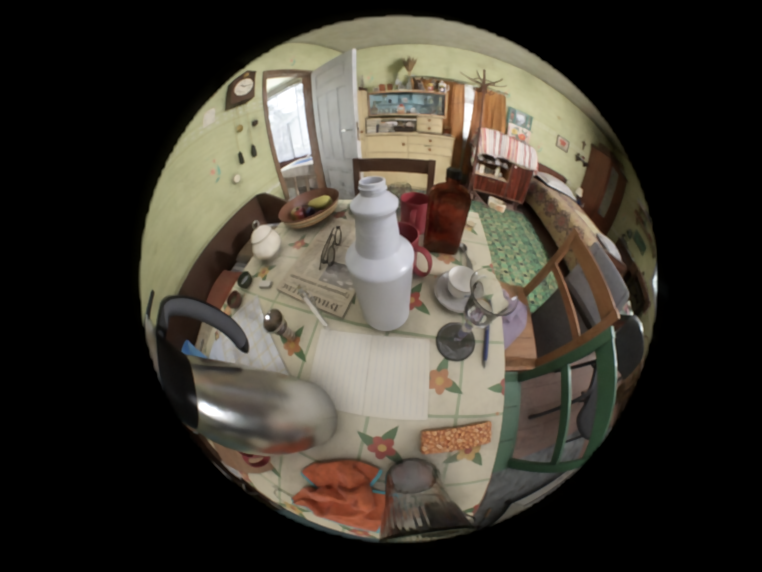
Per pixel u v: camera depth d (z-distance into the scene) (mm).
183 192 284
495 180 1883
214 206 614
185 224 391
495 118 1450
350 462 156
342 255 431
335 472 140
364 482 130
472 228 518
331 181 1923
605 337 175
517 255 1525
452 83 1191
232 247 849
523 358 529
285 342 295
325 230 501
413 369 275
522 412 684
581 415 261
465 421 211
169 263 294
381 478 147
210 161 413
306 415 139
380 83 1362
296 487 96
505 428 370
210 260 654
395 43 658
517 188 1853
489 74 875
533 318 769
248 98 325
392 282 204
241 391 78
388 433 205
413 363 282
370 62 1017
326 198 523
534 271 1395
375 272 193
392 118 1808
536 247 1626
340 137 1319
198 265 549
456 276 362
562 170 1611
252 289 374
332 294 360
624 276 911
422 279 394
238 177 727
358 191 820
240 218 868
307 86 895
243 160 678
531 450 469
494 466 274
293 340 297
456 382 257
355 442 191
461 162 2244
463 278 360
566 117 770
